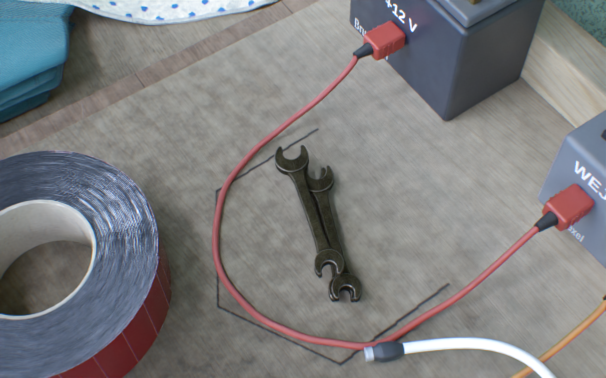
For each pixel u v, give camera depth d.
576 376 0.437
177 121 0.537
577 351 0.445
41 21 0.620
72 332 0.406
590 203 0.444
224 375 0.440
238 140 0.528
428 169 0.513
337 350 0.447
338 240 0.475
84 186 0.454
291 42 0.575
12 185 0.455
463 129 0.531
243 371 0.441
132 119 0.539
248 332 0.454
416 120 0.535
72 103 0.613
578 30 0.517
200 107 0.544
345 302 0.463
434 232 0.488
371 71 0.559
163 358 0.446
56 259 0.481
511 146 0.522
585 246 0.477
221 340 0.451
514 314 0.458
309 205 0.482
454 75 0.492
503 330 0.453
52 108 0.611
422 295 0.465
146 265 0.426
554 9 0.528
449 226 0.490
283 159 0.500
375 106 0.542
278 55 0.568
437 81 0.512
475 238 0.485
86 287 0.420
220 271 0.471
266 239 0.487
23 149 0.526
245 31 0.598
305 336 0.448
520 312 0.459
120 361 0.425
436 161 0.517
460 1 0.462
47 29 0.614
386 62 0.564
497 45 0.492
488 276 0.471
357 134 0.529
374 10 0.539
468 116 0.536
